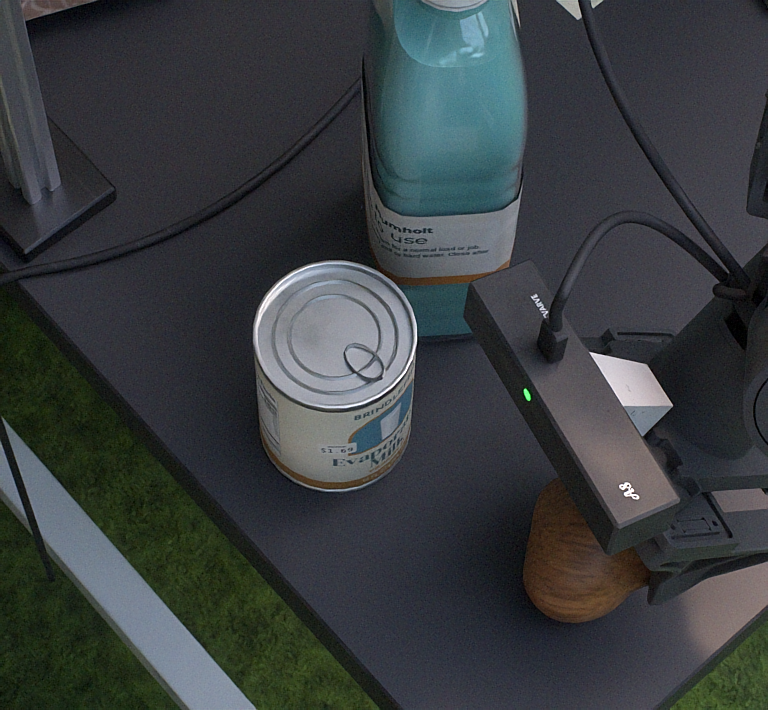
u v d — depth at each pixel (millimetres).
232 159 1143
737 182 1146
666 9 1193
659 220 874
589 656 1030
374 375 984
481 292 882
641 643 1033
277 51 1173
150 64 1167
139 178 1136
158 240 1116
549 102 1164
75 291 1106
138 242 1113
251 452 1070
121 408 1093
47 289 1106
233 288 1109
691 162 1150
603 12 1191
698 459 913
